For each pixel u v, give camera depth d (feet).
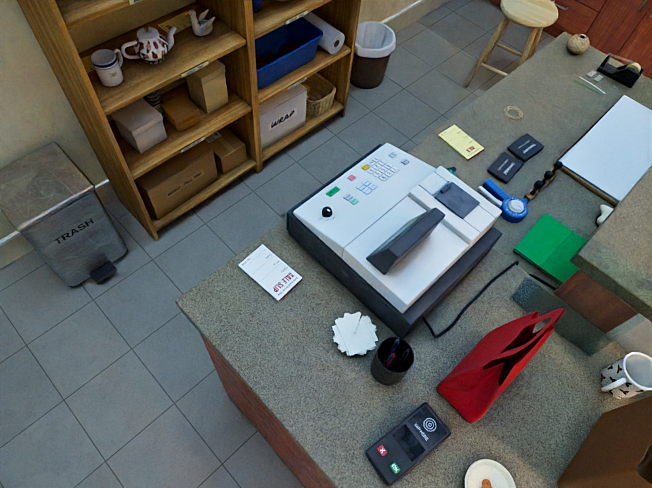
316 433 3.238
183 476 5.665
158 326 6.624
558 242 4.689
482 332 3.707
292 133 8.331
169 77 5.488
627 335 3.620
